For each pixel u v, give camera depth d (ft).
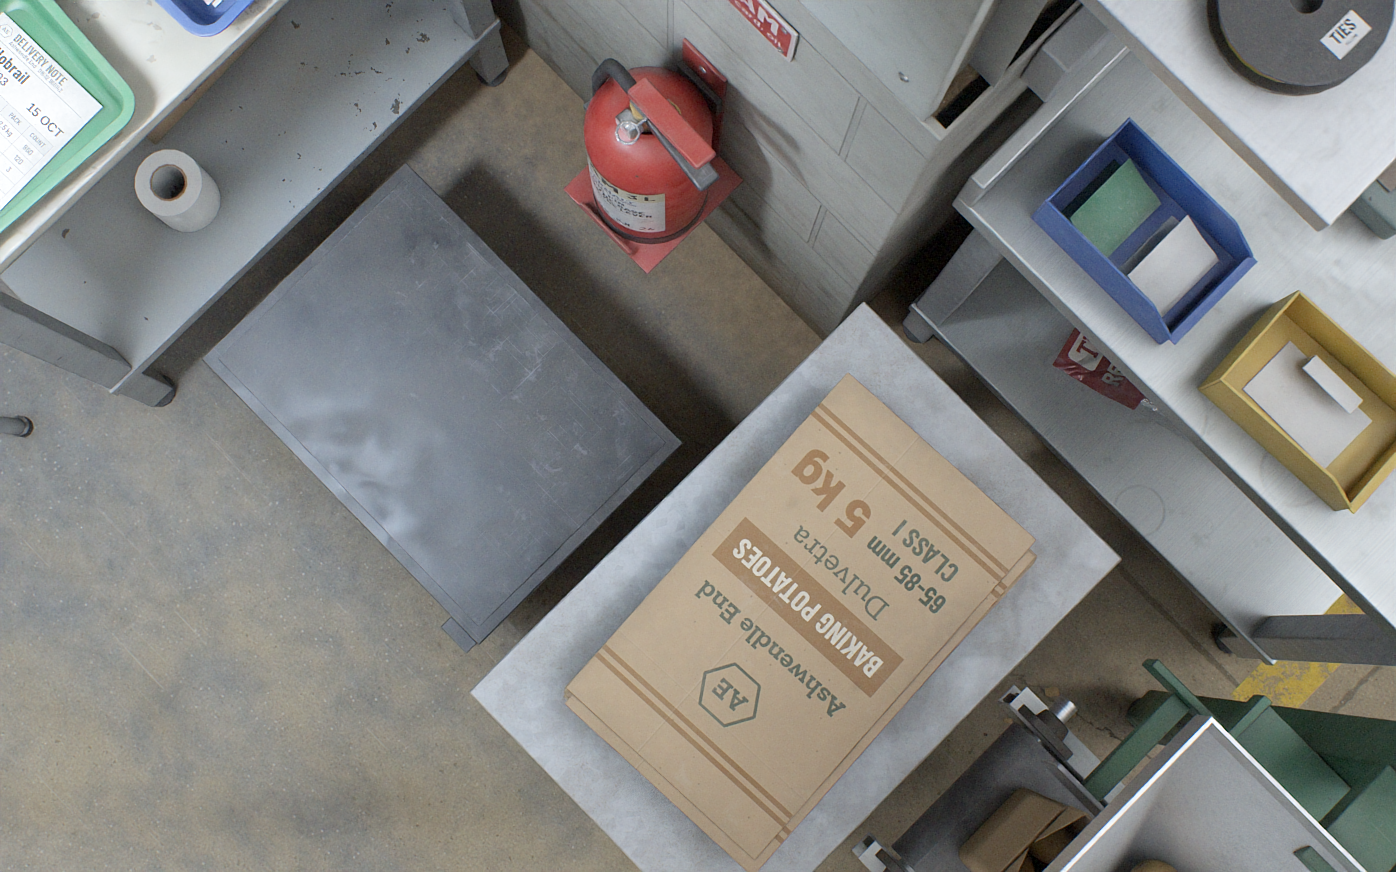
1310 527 6.481
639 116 6.677
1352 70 4.643
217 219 8.601
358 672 9.239
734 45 6.417
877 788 7.182
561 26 8.464
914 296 9.397
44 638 9.252
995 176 6.288
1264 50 4.647
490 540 8.422
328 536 9.296
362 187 9.447
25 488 9.315
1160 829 6.092
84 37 6.342
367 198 9.442
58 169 6.303
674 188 7.026
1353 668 9.243
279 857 9.161
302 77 8.658
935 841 7.813
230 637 9.253
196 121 8.640
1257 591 8.621
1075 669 9.242
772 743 6.855
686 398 9.356
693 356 9.374
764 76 6.421
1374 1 4.658
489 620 8.396
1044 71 5.607
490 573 8.409
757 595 6.901
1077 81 6.314
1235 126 4.731
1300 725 6.756
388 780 9.193
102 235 8.594
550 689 7.213
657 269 9.408
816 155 6.688
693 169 6.680
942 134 5.463
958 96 5.467
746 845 6.824
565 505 8.435
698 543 6.918
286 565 9.283
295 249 9.419
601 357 9.374
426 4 8.688
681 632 6.890
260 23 6.545
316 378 8.484
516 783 9.193
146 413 9.348
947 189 7.292
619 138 6.644
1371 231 6.570
